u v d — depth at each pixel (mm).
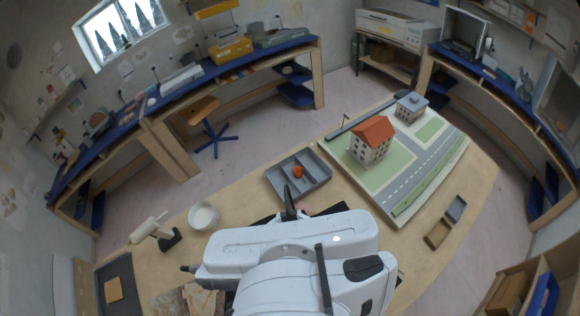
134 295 468
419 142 652
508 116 1075
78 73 969
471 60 982
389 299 115
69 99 1028
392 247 480
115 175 1873
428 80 1485
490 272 732
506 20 511
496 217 961
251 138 2045
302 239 191
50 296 451
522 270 429
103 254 1397
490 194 1102
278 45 1479
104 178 1802
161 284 504
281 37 1466
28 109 645
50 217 909
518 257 643
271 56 1606
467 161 578
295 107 2249
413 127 704
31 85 570
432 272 397
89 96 1185
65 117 1081
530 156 887
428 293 863
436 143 632
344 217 211
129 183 2000
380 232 517
